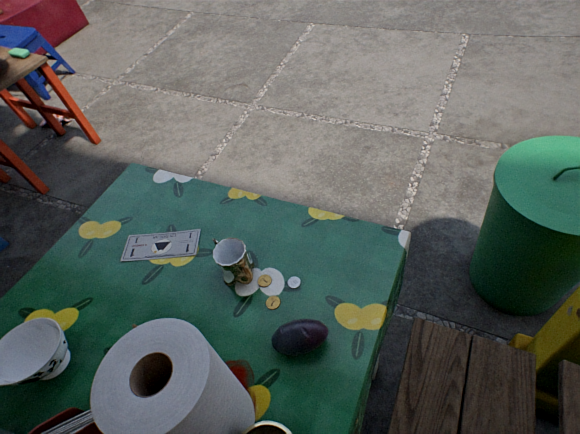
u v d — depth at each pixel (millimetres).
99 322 731
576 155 1112
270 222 827
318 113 2233
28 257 1829
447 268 1533
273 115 2273
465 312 1418
